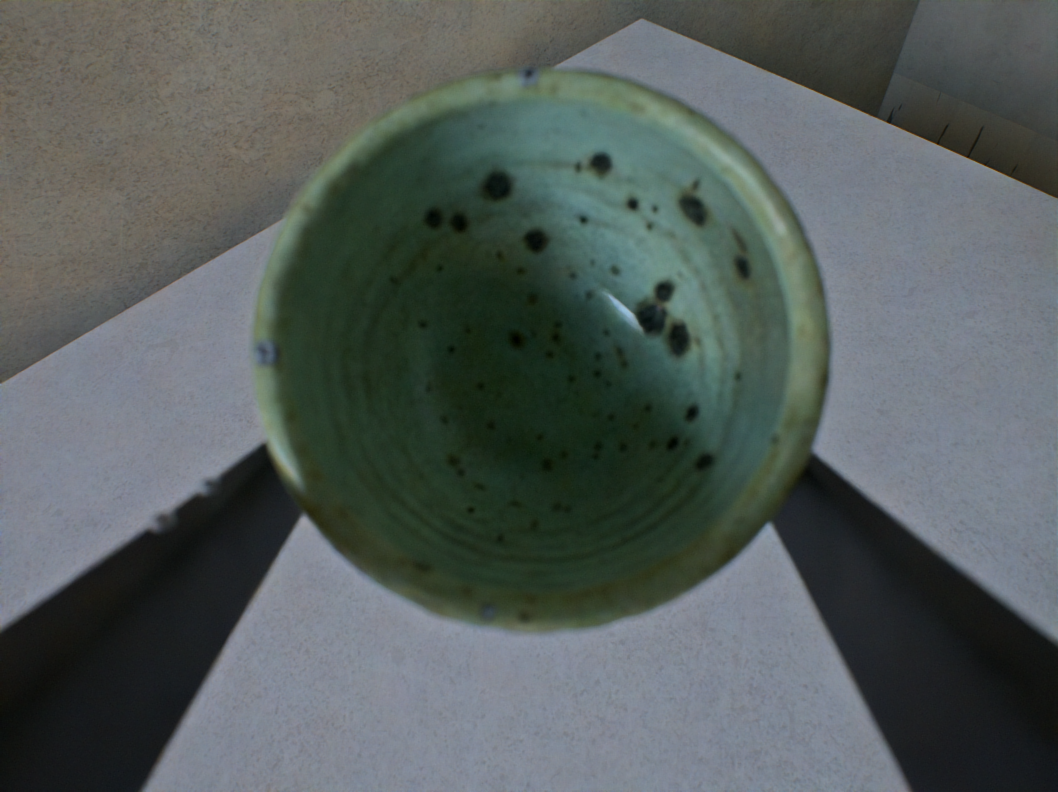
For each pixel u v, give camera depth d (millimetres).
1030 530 405
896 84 1629
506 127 98
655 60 775
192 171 696
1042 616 376
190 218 728
